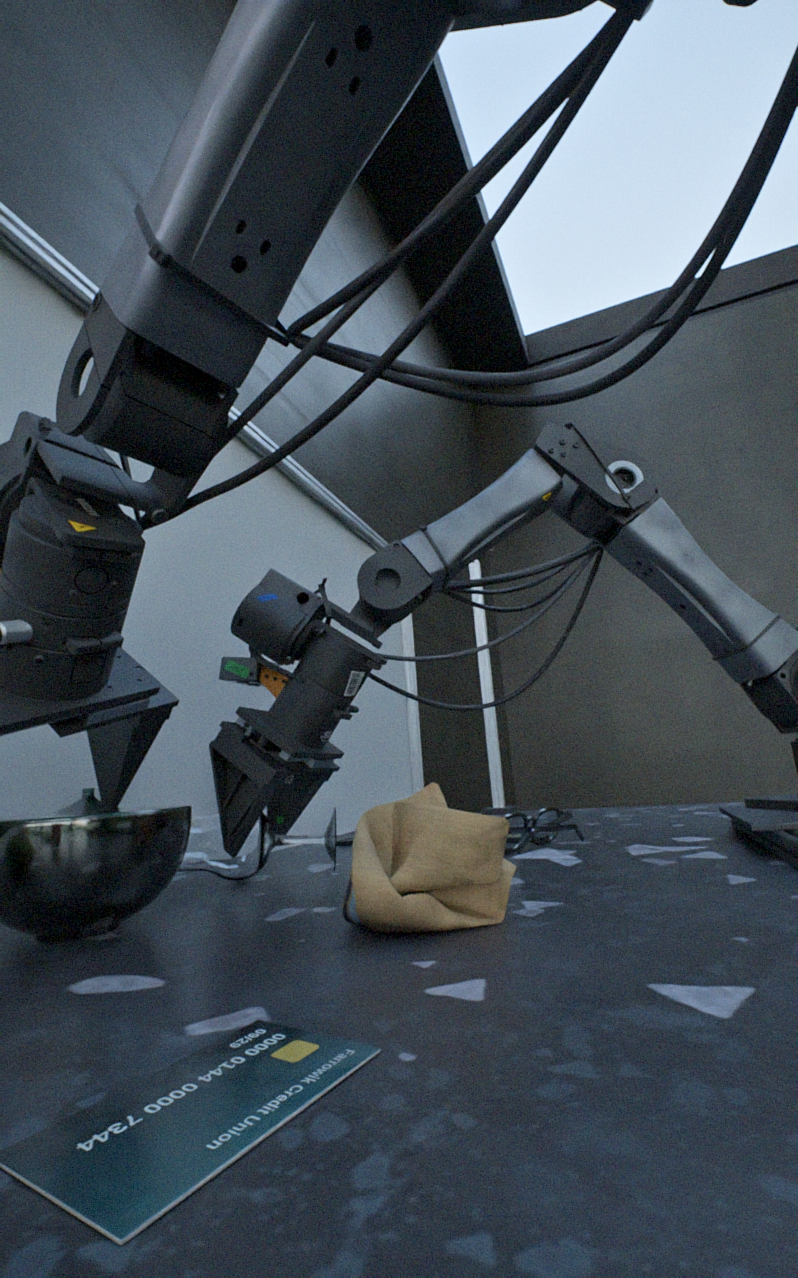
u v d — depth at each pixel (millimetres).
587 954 254
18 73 745
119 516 297
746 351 2741
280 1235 106
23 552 269
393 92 220
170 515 304
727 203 202
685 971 225
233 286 240
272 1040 186
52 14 814
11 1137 142
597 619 2761
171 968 272
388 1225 107
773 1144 122
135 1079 168
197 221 220
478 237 218
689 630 2590
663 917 304
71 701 310
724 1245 97
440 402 2595
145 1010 221
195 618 650
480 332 2941
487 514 544
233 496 754
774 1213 103
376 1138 133
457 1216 108
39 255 500
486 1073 159
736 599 534
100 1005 229
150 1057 182
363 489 1610
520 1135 131
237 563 740
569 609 2824
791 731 555
